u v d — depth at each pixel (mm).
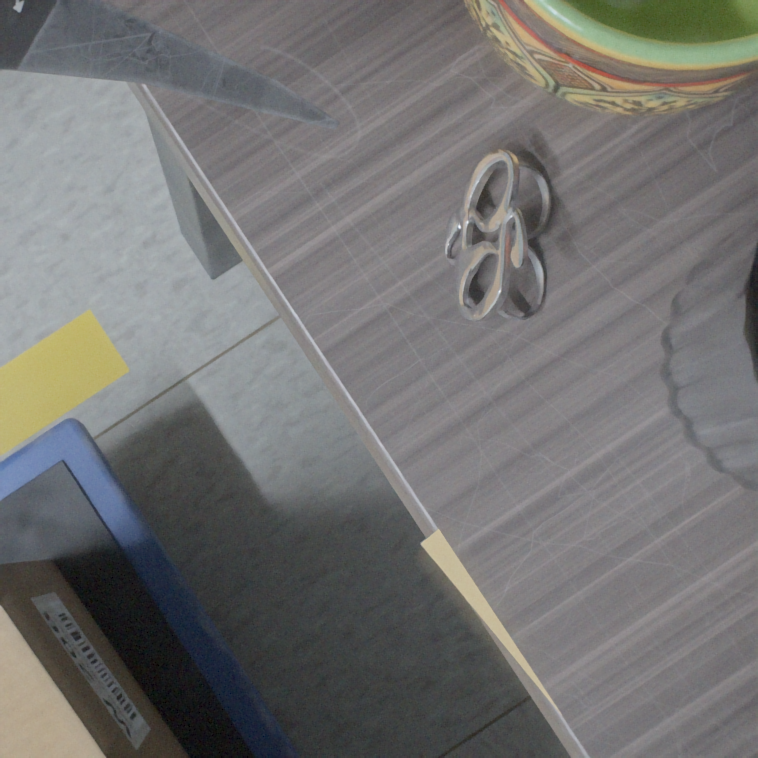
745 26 454
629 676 468
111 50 345
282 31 478
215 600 1365
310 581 1366
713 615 469
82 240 1381
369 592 1366
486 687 1362
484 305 459
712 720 468
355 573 1367
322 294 474
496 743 1360
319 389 1375
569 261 475
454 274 474
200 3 478
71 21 341
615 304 474
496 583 470
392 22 478
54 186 1383
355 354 473
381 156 476
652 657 469
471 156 476
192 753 1191
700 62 390
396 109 477
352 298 474
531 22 405
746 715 468
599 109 439
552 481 471
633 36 391
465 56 478
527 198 475
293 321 475
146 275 1379
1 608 886
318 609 1365
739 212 475
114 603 1197
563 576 470
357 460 1372
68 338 1376
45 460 1205
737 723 468
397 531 1369
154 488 1370
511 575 470
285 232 475
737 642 469
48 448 1205
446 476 471
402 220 475
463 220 468
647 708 468
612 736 468
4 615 886
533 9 394
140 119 1386
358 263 474
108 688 1044
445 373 473
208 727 1192
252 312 1378
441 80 477
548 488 471
